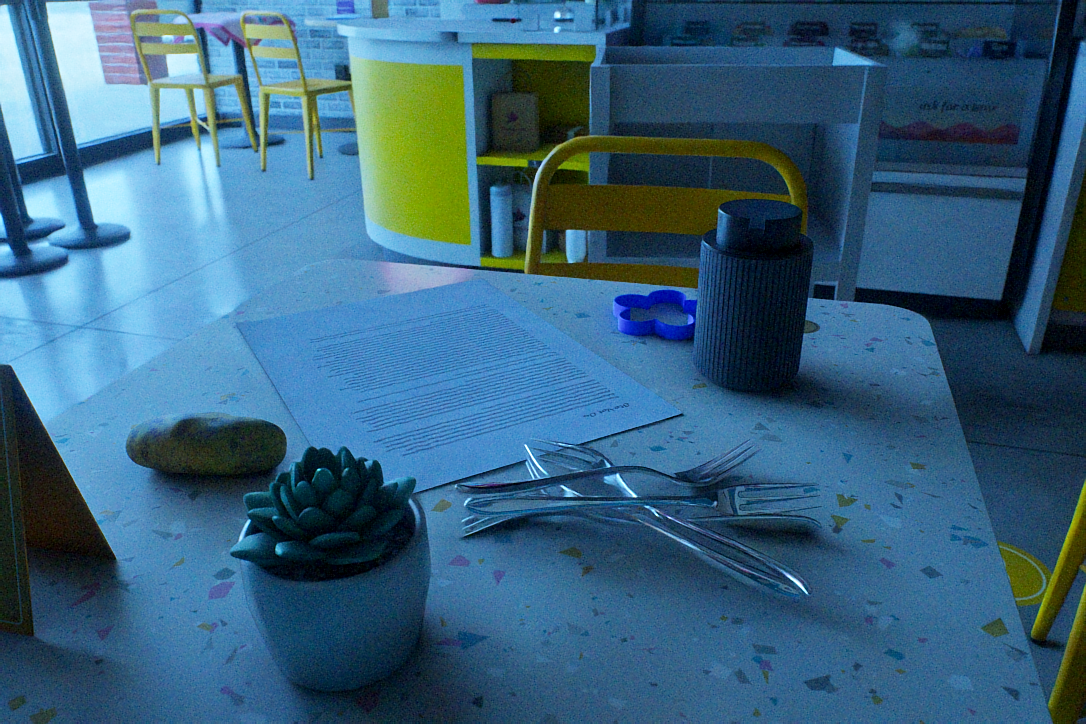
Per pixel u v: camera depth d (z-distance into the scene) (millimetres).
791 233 605
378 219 3147
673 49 2216
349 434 593
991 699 377
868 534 486
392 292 849
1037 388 2300
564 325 768
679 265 2002
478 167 2831
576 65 2958
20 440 424
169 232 3716
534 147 2853
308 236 3641
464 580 453
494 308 805
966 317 2755
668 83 1850
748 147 1131
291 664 376
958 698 378
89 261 3364
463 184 2851
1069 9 2339
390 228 3097
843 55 2085
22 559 411
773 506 512
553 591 445
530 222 1218
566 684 388
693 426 600
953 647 406
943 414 612
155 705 379
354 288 860
